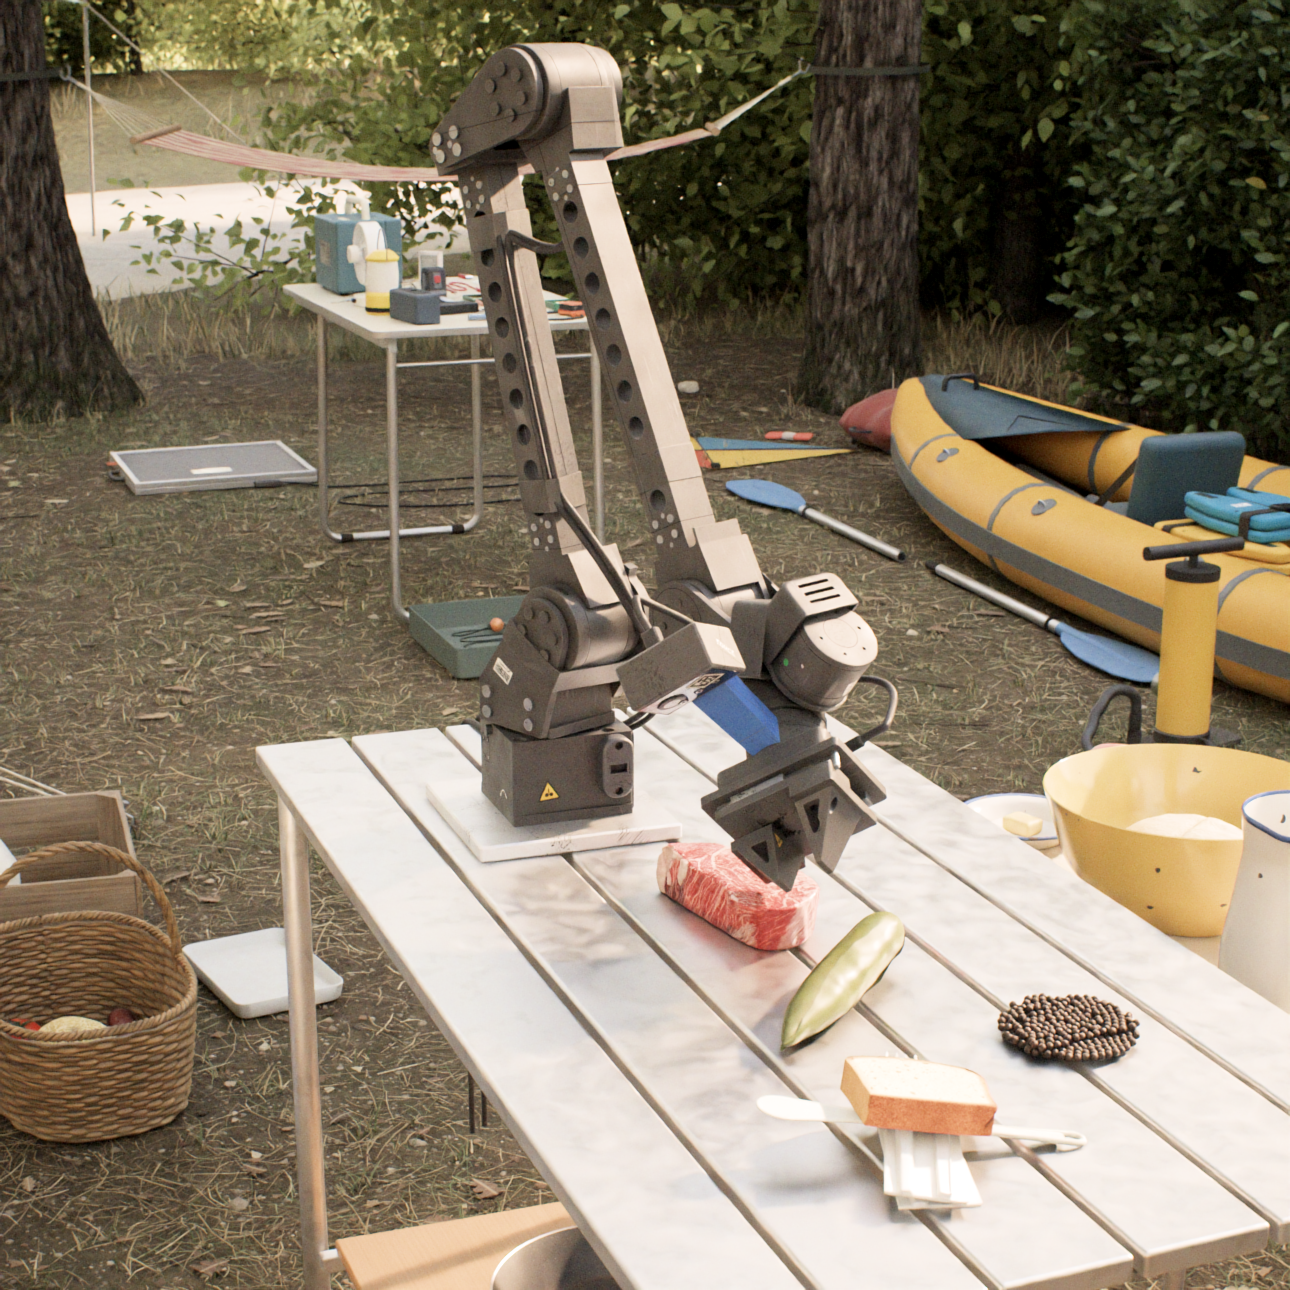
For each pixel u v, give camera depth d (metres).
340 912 3.680
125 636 5.302
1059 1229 1.183
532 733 1.730
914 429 6.439
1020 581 5.605
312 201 11.108
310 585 5.772
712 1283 1.134
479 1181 2.817
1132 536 5.195
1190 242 6.914
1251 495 5.513
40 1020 3.210
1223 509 5.382
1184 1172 1.240
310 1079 2.030
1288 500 5.467
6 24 7.788
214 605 5.564
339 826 1.777
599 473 5.463
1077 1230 1.181
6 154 7.879
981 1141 1.279
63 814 3.668
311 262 10.617
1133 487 5.679
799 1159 1.260
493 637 5.267
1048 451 6.592
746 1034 1.422
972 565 5.973
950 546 6.211
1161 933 1.570
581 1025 1.431
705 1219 1.196
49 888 3.291
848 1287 1.129
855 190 8.076
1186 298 7.287
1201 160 6.768
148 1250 2.652
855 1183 1.233
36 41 7.997
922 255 11.377
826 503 6.745
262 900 3.727
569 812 1.752
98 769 4.366
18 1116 2.909
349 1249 2.058
